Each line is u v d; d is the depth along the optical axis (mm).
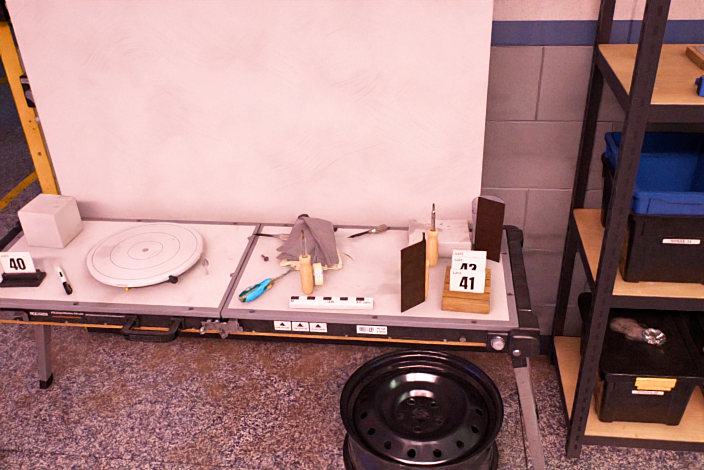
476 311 1587
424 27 1682
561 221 2155
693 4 1780
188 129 1903
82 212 2092
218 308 1642
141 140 1938
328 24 1706
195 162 1955
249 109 1850
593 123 1962
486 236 1752
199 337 2581
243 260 1817
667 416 1991
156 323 1672
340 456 2082
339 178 1928
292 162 1919
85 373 2438
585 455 2053
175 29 1758
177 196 2022
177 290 1711
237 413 2248
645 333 2026
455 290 1623
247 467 2062
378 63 1743
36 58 1845
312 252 1784
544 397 2261
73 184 2042
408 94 1776
